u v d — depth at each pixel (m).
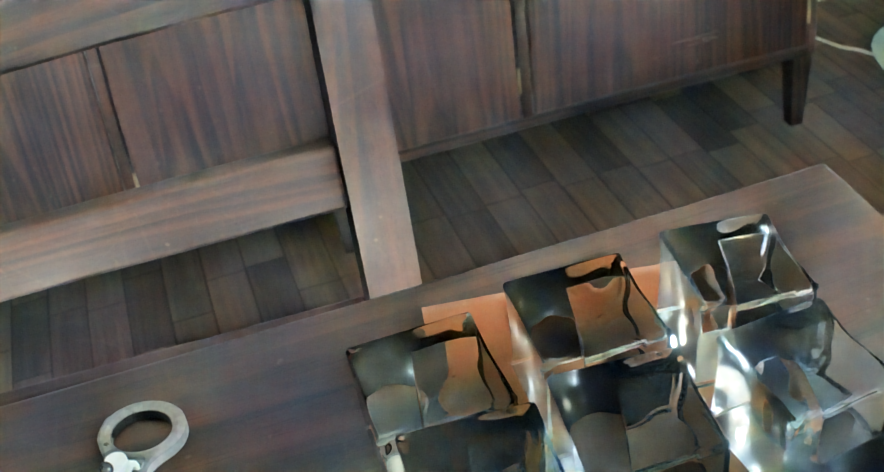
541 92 1.771
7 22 0.562
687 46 1.813
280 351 0.480
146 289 1.814
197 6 0.590
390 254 0.685
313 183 0.658
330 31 0.610
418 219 1.889
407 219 0.677
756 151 1.944
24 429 0.454
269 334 0.490
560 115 1.807
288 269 1.815
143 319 1.749
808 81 2.131
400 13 1.616
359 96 0.632
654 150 1.982
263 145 1.661
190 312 1.751
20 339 1.740
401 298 0.500
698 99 2.114
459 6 1.640
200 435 0.442
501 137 2.076
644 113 2.091
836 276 0.477
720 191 1.856
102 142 1.568
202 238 0.654
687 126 2.037
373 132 0.645
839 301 0.463
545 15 1.696
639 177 1.917
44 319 1.778
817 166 0.548
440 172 2.001
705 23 1.800
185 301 1.776
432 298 0.498
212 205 0.646
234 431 0.442
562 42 1.732
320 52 0.614
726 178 1.886
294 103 1.640
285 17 1.560
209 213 0.648
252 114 1.627
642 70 1.811
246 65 1.580
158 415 0.450
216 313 1.741
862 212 0.512
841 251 0.491
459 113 1.743
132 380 0.474
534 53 1.727
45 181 1.569
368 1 0.608
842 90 2.090
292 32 1.576
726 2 1.790
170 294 1.796
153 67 1.533
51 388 0.675
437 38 1.658
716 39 1.825
